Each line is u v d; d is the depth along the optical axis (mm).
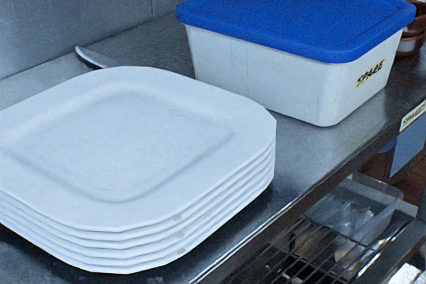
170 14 973
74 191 490
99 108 610
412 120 730
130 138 562
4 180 498
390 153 2589
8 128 571
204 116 591
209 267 501
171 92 622
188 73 797
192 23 687
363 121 686
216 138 558
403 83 759
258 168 535
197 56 729
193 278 491
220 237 531
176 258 487
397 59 816
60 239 478
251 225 543
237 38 657
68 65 825
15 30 784
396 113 699
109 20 896
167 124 581
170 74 649
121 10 905
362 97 700
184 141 556
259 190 554
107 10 885
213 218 509
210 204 494
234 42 676
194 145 550
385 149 1586
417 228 1050
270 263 1717
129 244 458
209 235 510
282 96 680
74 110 607
